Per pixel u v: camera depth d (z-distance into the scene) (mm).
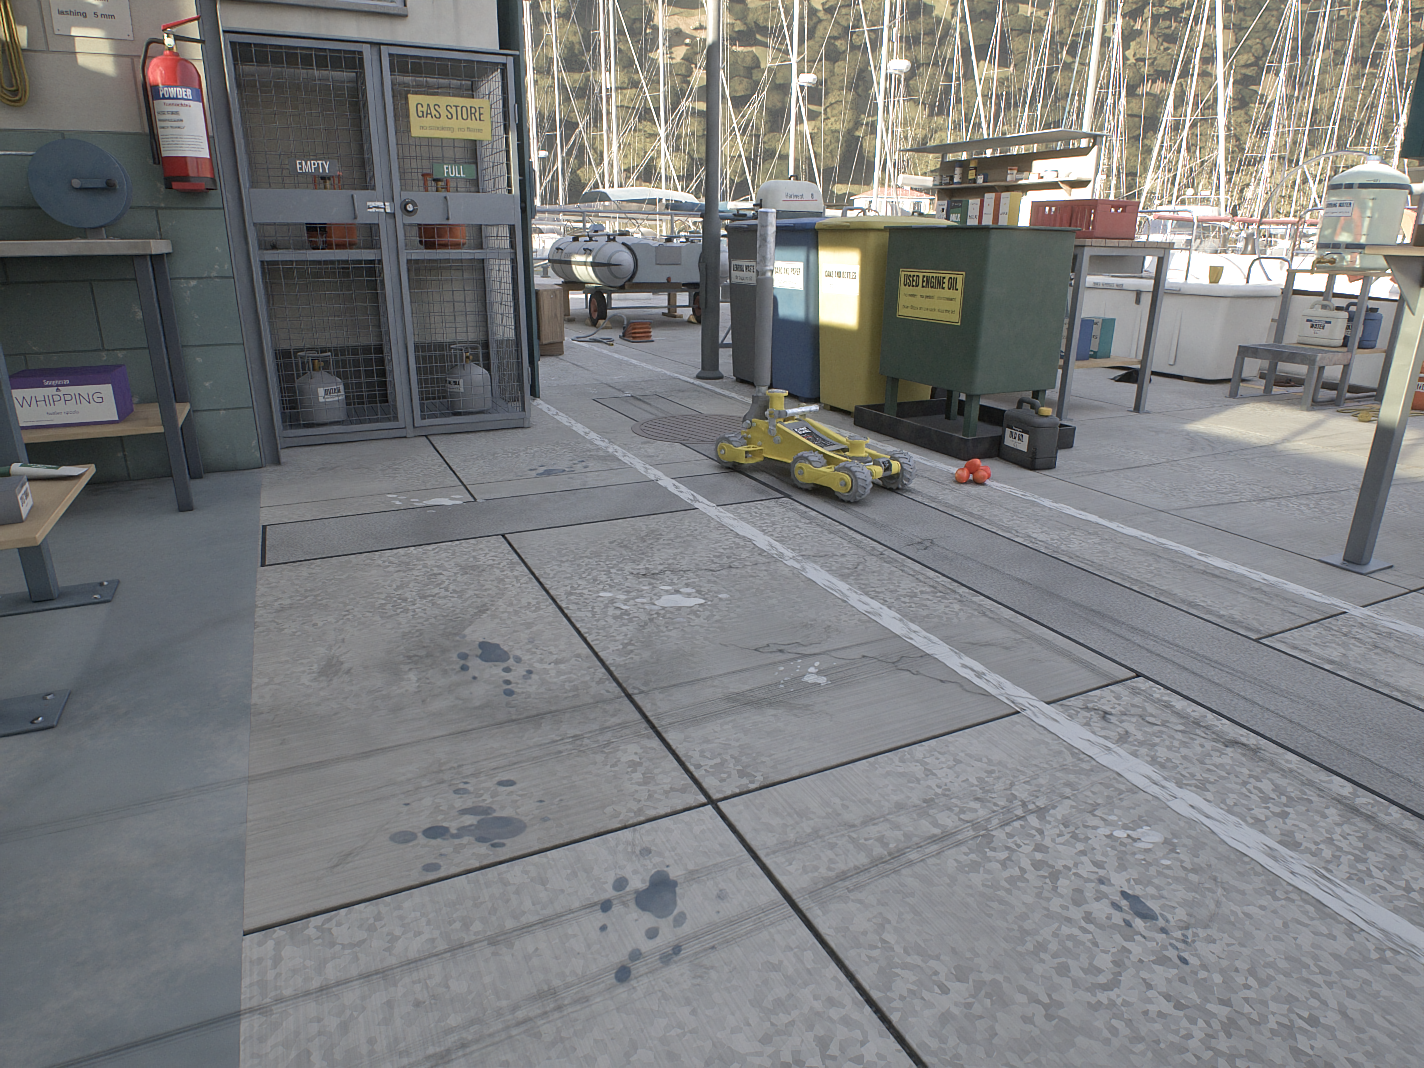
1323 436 3882
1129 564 2260
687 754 1400
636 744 1427
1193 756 1402
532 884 1110
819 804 1278
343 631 1823
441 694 1575
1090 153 6444
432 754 1390
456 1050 875
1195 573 2202
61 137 2580
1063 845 1191
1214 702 1570
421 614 1911
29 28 2468
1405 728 1482
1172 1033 898
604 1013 922
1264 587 2113
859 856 1169
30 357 2711
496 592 2036
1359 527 2236
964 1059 871
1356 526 2243
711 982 964
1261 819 1244
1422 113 1890
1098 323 4299
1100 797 1296
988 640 1816
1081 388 5100
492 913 1060
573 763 1372
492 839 1193
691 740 1440
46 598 1928
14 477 1552
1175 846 1188
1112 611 1964
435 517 2579
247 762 1357
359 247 3897
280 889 1091
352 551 2290
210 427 3003
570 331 7954
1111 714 1530
